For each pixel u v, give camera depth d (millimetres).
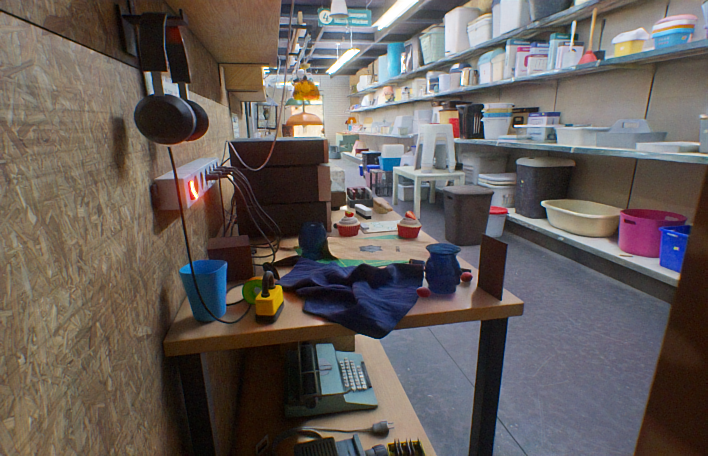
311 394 1188
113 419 407
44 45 333
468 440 1301
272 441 1149
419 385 1578
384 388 1372
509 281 2594
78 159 376
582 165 3501
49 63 338
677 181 2682
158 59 476
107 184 436
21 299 279
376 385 1388
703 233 53
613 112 3247
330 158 11977
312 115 3520
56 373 314
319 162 1060
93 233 395
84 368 358
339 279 732
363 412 1259
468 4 5406
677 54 2445
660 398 61
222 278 630
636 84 2927
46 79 332
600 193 3330
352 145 12555
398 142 8605
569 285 2517
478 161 4358
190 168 732
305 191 1078
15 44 294
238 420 1314
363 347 1625
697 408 56
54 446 305
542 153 4012
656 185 2833
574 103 3656
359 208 1340
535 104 4061
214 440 665
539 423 1370
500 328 707
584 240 2893
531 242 3425
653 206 2868
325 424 1211
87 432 355
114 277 436
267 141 1019
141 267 521
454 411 1433
